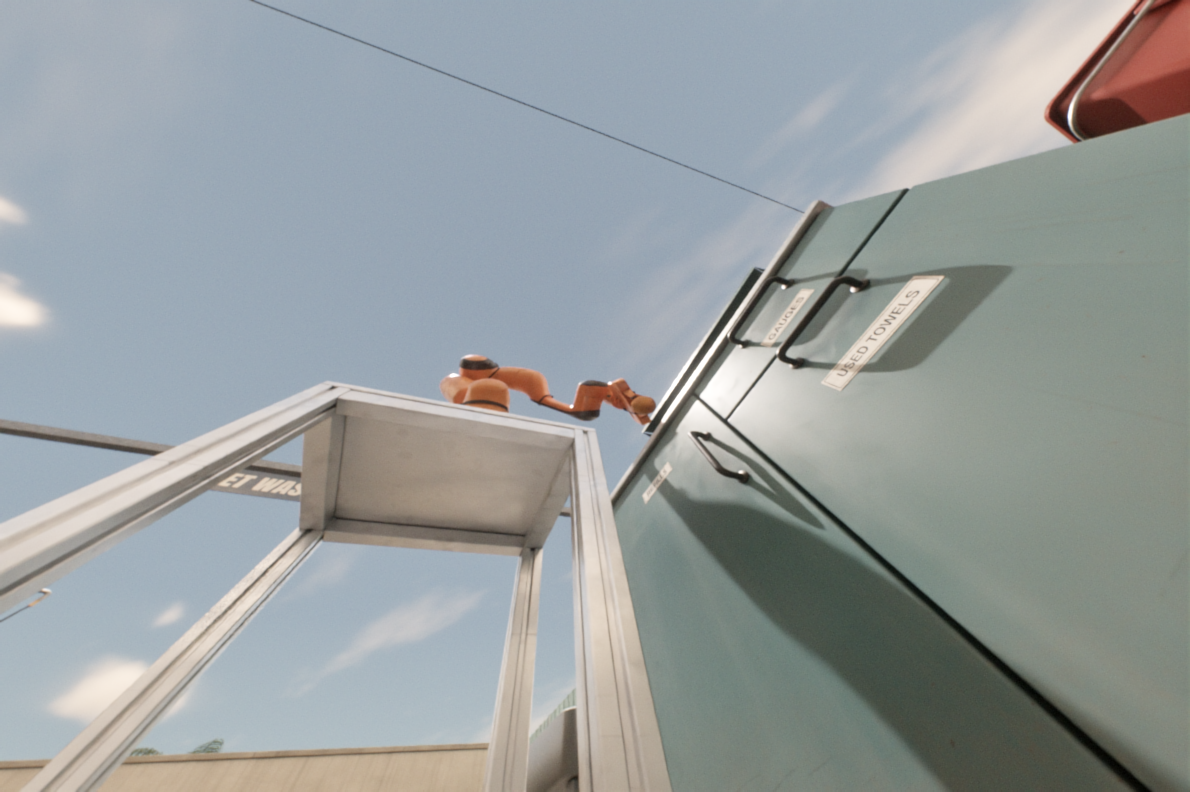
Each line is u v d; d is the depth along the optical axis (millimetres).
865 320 411
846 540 329
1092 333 239
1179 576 176
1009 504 241
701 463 595
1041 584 215
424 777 4140
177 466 305
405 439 588
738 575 427
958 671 231
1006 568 230
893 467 318
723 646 405
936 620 251
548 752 594
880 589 289
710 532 504
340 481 613
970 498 261
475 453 621
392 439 585
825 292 434
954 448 282
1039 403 248
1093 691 185
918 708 241
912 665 252
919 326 350
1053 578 211
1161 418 200
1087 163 280
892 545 294
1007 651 216
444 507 674
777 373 513
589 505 416
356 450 587
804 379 460
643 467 796
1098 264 250
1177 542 180
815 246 555
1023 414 253
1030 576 220
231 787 3633
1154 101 336
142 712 358
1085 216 267
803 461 409
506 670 486
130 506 261
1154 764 163
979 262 323
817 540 355
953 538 260
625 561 695
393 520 674
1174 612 174
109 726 345
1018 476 243
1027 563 223
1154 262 226
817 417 417
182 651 412
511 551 709
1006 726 205
